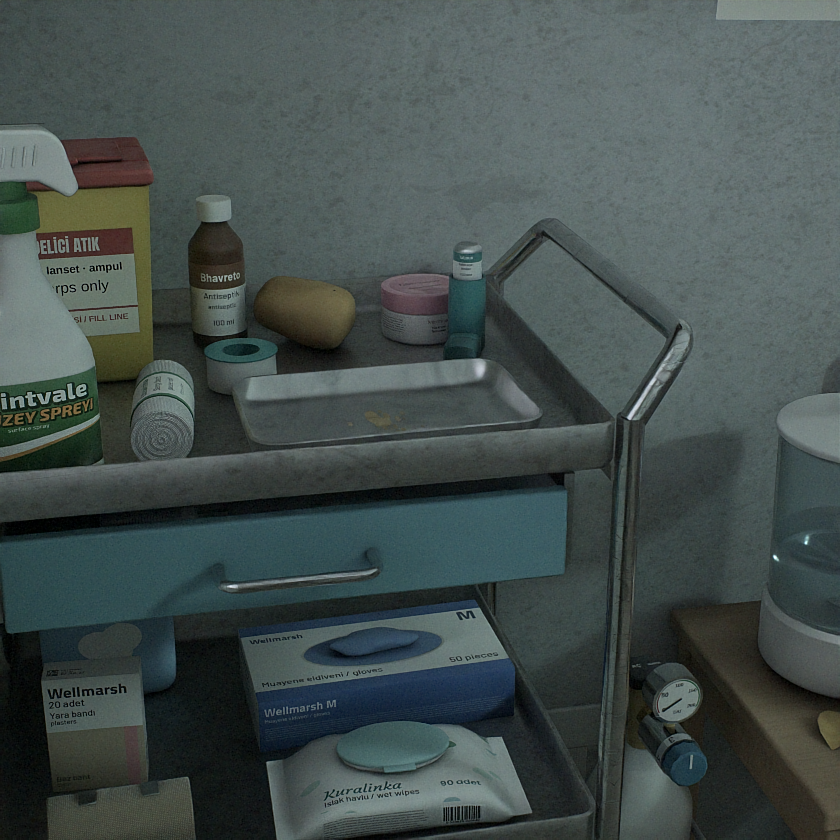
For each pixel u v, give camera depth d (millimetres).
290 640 1232
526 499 945
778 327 1391
